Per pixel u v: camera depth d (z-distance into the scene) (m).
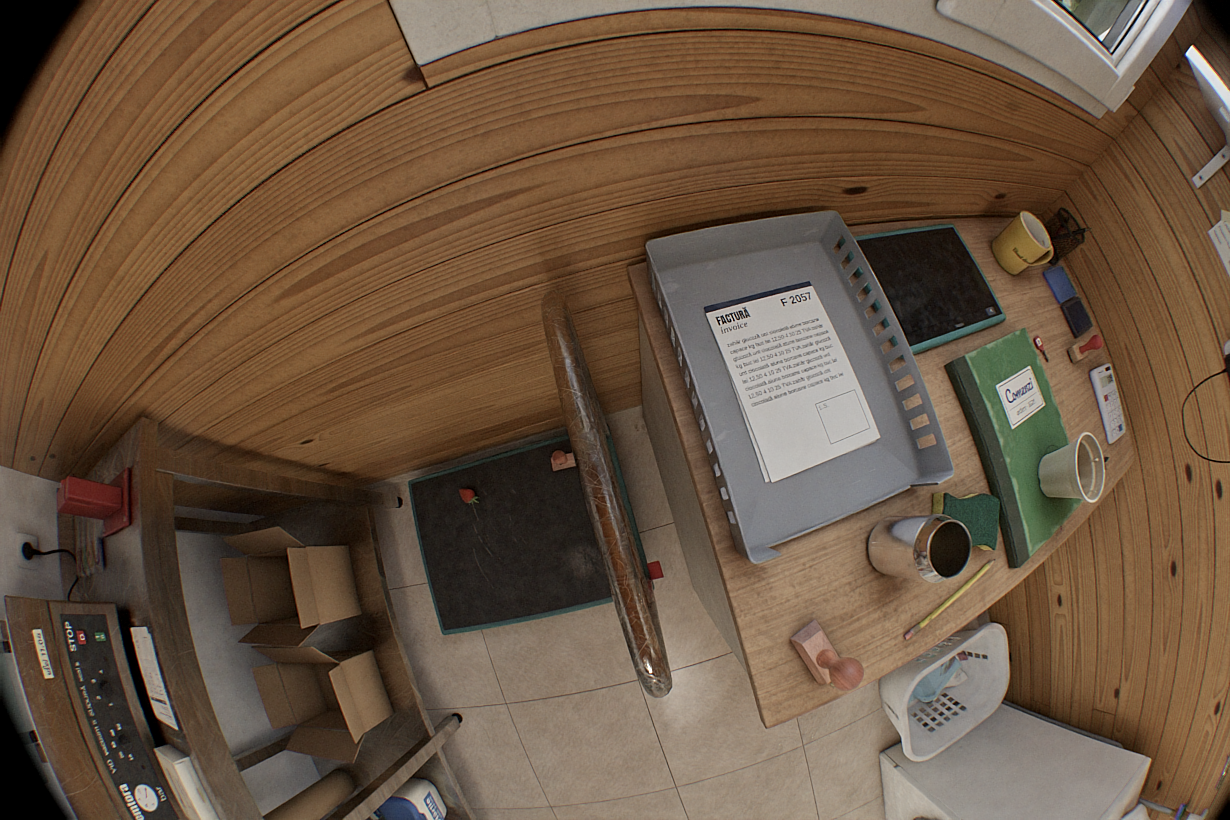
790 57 0.236
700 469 0.422
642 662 0.277
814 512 0.405
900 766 0.780
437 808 0.690
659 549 1.108
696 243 0.439
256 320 0.314
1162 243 0.241
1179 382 0.272
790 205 0.446
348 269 0.325
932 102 0.279
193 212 0.160
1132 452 0.404
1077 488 0.306
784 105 0.290
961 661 0.938
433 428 0.827
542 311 0.355
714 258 0.475
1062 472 0.335
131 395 0.257
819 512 0.405
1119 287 0.386
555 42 0.195
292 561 0.671
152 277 0.171
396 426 0.747
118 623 0.185
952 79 0.242
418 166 0.256
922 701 0.903
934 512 0.396
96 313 0.133
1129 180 0.264
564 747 0.959
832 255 0.471
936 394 0.438
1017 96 0.243
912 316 0.447
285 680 0.691
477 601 0.930
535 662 1.029
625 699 1.001
